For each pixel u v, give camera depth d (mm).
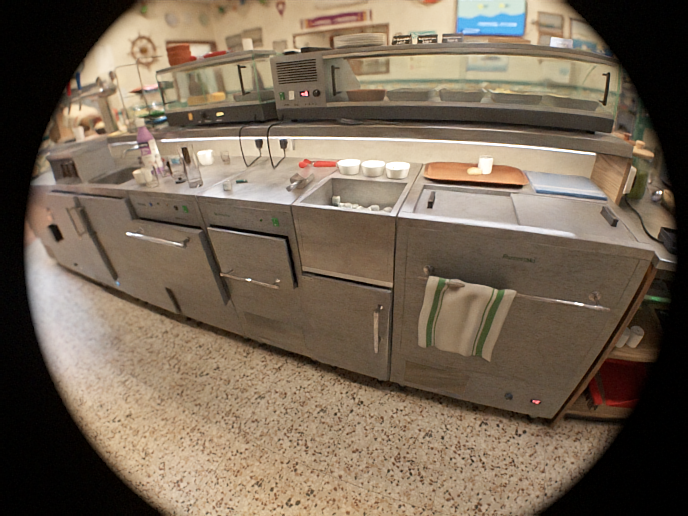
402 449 1037
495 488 879
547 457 938
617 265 626
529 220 734
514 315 809
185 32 4379
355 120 1031
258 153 1500
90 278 2115
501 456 974
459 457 991
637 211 790
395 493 905
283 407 1210
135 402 1214
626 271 623
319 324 1124
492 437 1040
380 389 1265
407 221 778
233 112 1203
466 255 767
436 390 1117
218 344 1526
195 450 1042
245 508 868
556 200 840
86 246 1569
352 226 851
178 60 1199
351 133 998
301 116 1107
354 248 891
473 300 761
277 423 1148
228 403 1227
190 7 4308
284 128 1078
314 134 1049
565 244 654
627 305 662
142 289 1587
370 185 1065
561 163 1026
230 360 1433
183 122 1326
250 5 4490
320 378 1329
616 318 692
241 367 1395
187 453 1030
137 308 1793
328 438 1089
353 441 1075
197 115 1276
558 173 1048
